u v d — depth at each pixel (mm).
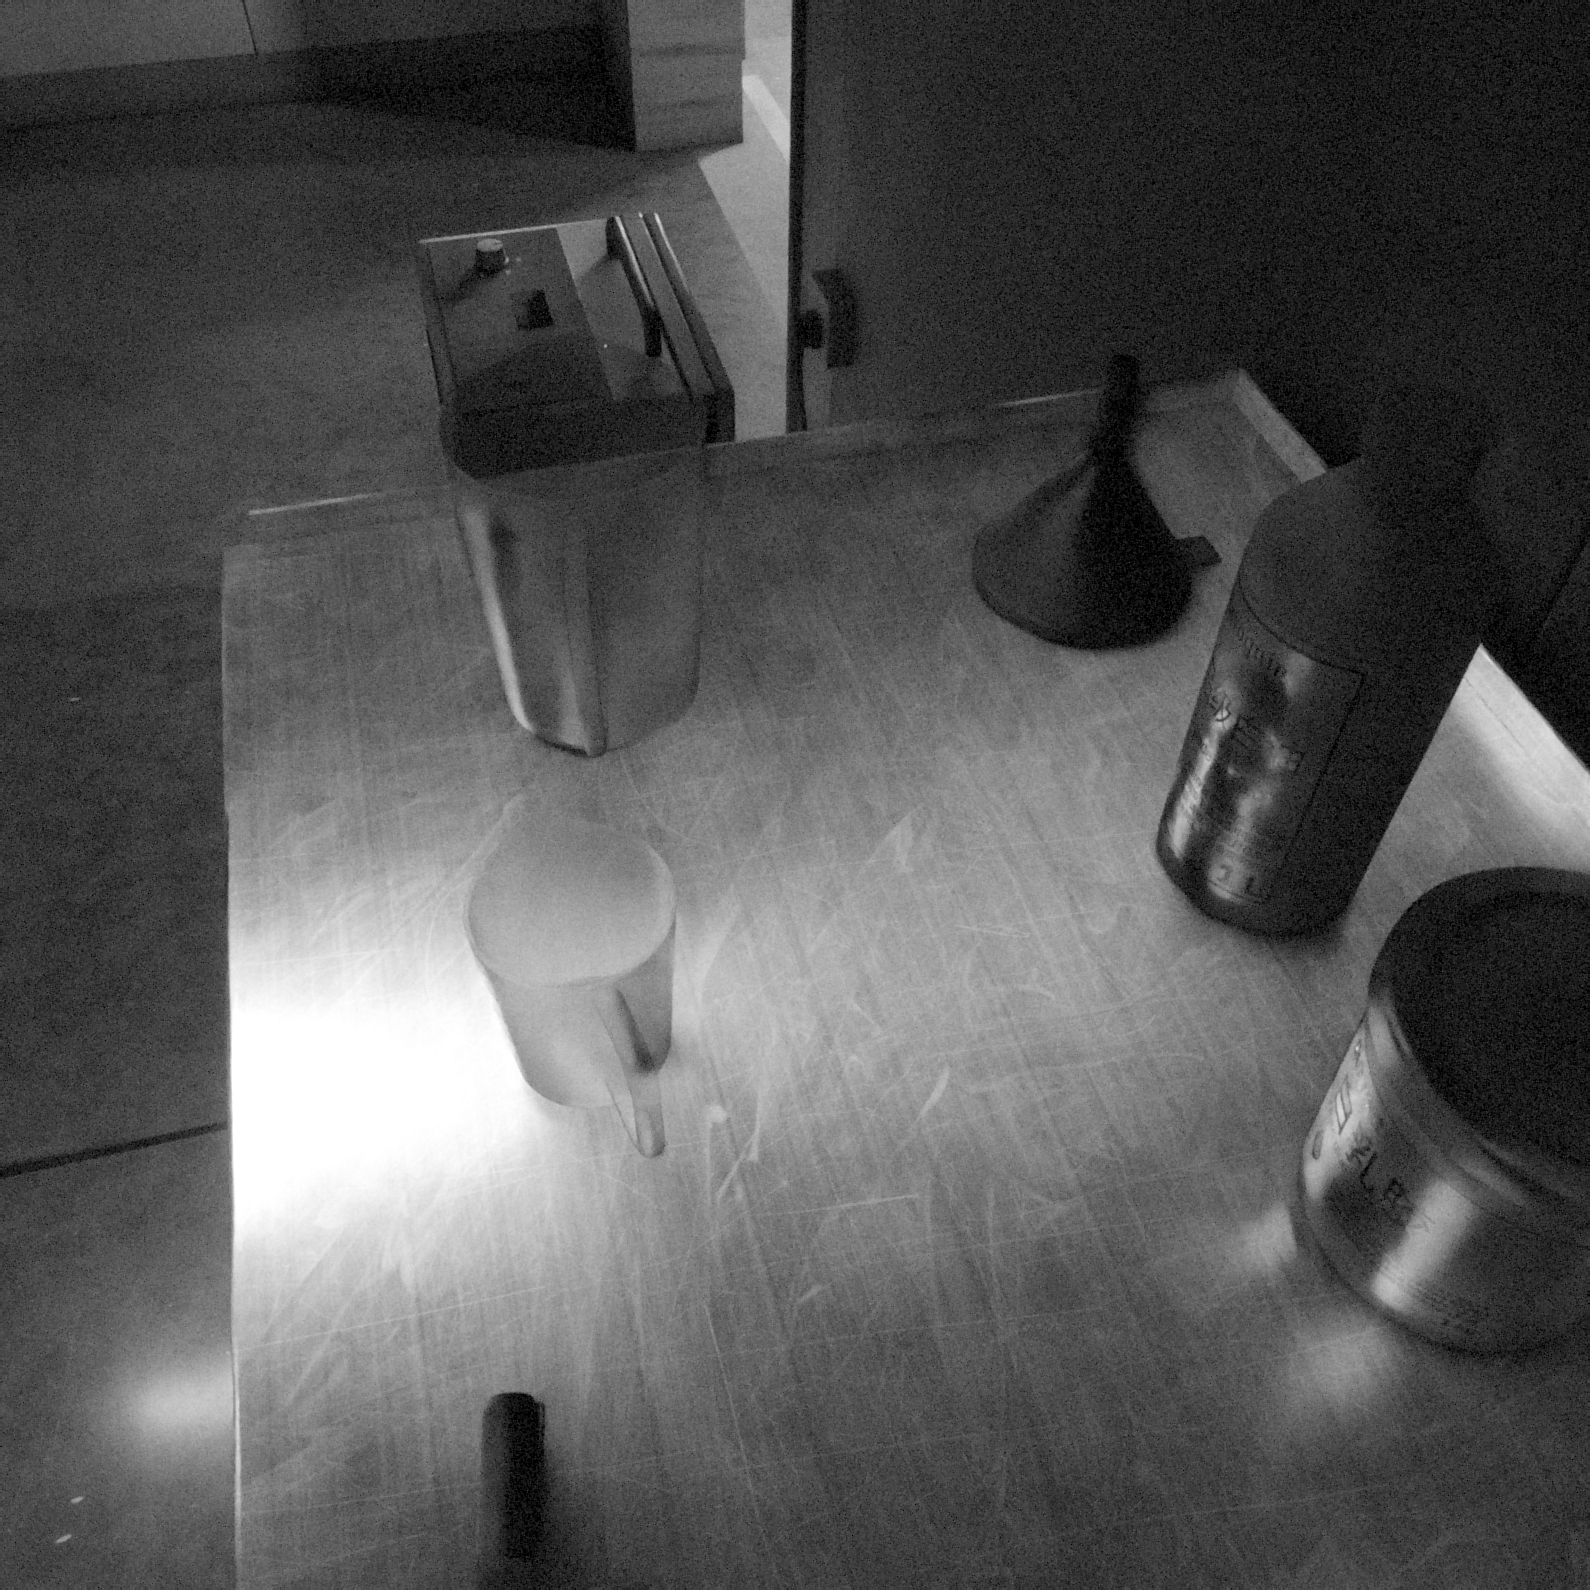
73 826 1701
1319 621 487
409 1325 489
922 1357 485
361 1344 485
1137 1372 483
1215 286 913
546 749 670
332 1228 512
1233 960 597
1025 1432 469
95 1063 1488
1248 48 829
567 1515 450
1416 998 435
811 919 607
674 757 668
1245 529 790
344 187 2790
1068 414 848
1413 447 455
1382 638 481
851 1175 529
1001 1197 524
